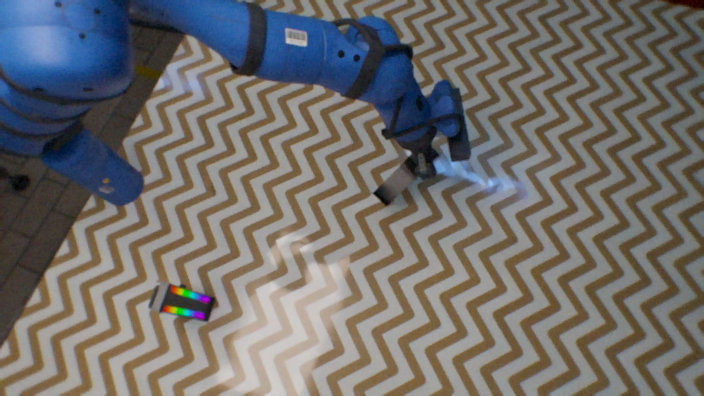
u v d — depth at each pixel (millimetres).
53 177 1853
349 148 935
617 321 801
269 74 419
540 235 860
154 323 815
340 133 948
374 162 922
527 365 777
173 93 993
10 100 390
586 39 1023
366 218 879
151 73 2030
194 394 771
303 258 853
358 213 883
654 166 907
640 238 854
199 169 925
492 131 943
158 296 630
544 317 806
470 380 770
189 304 723
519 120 951
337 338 800
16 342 808
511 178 904
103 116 1954
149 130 960
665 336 790
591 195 887
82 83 313
